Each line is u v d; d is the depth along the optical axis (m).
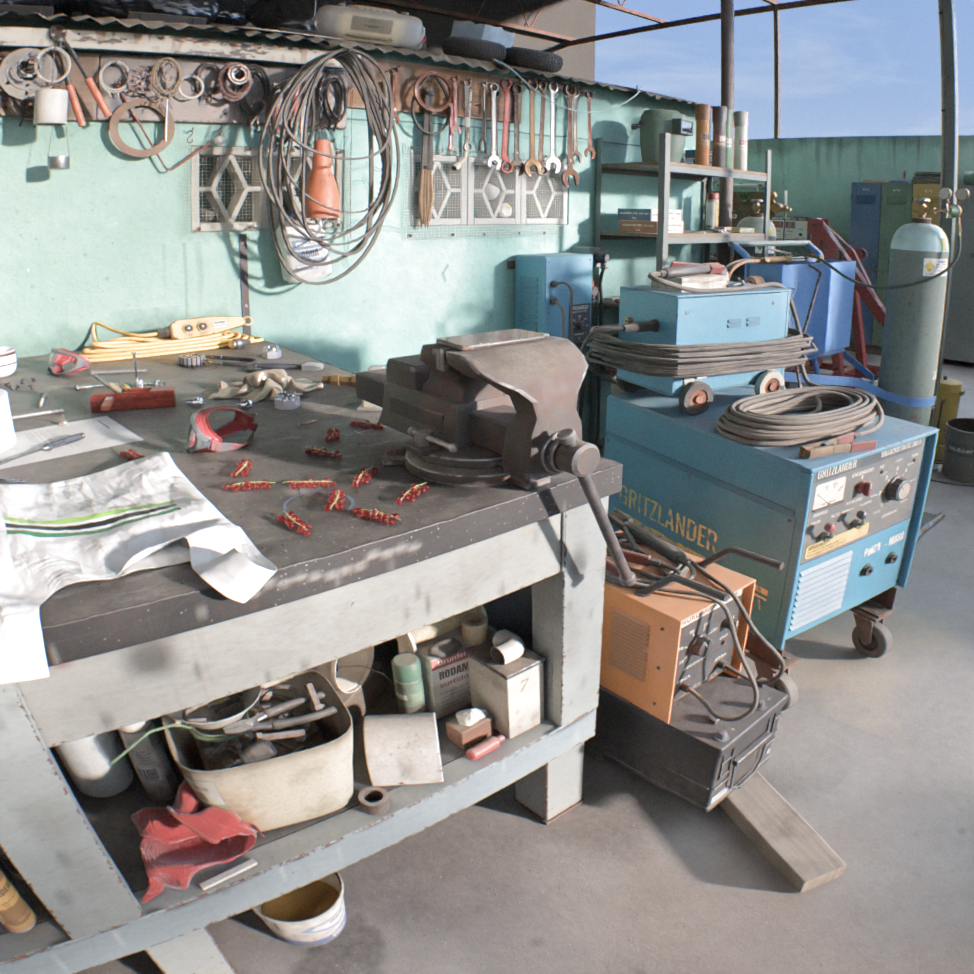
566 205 3.295
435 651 1.177
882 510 1.689
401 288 2.747
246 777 0.807
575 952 0.889
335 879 0.954
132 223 2.012
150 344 1.883
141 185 2.013
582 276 3.130
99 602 0.634
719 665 1.364
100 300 1.973
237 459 1.110
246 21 3.883
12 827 0.530
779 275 2.650
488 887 1.048
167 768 0.893
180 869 0.710
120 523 0.810
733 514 1.672
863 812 1.216
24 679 0.535
